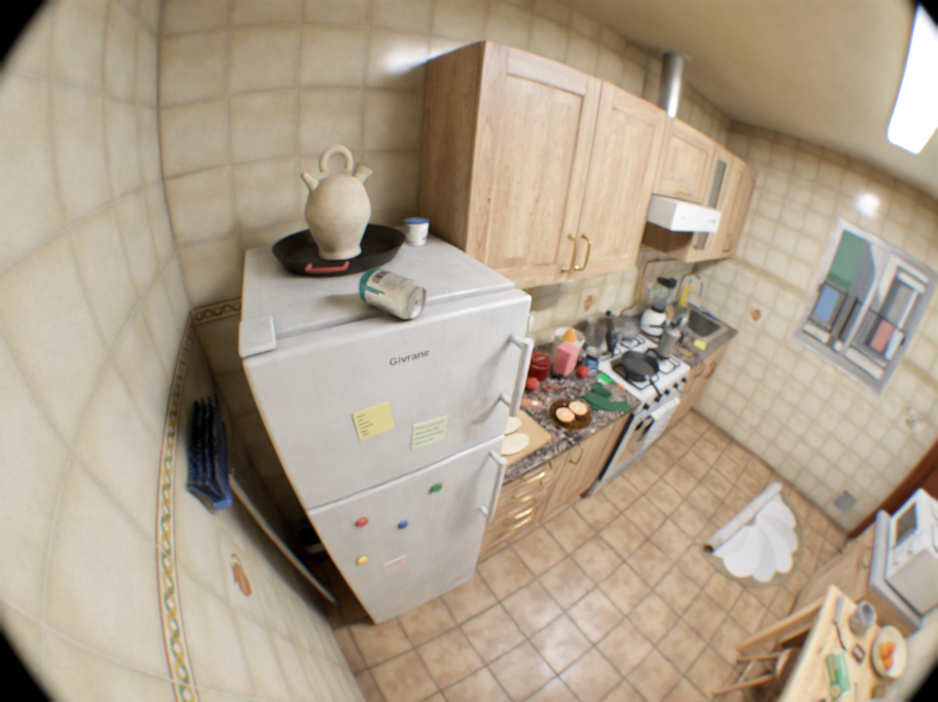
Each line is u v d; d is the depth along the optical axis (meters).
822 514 1.814
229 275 0.875
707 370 2.441
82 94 0.191
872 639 0.483
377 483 0.744
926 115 0.302
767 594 1.378
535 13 0.909
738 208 1.949
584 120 0.909
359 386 0.583
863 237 1.385
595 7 0.884
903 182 0.980
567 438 1.348
